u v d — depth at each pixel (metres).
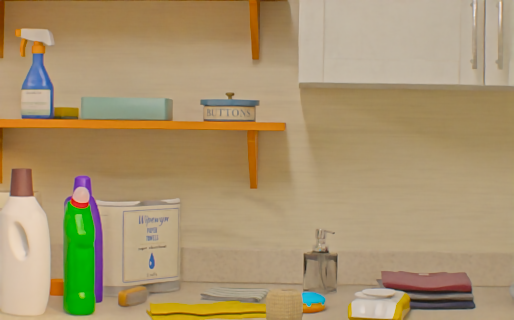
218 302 2.260
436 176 2.629
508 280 2.608
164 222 2.464
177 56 2.648
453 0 2.312
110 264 2.387
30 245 2.115
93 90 2.660
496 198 2.624
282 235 2.650
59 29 2.659
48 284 2.143
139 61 2.653
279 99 2.640
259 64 2.640
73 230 2.147
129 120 2.453
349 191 2.639
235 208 2.653
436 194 2.630
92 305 2.163
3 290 2.141
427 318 2.180
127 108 2.446
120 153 2.662
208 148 2.652
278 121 2.642
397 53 2.321
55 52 2.662
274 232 2.651
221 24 2.641
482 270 2.610
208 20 2.642
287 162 2.644
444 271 2.614
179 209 2.503
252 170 2.547
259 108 2.643
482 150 2.622
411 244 2.637
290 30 2.634
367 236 2.641
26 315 2.130
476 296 2.463
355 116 2.633
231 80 2.644
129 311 2.220
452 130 2.623
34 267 2.116
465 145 2.623
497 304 2.352
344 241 2.644
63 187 2.671
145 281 2.431
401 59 2.314
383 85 2.389
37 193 2.484
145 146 2.659
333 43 2.326
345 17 2.323
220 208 2.655
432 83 2.312
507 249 2.626
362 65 2.317
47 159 2.671
